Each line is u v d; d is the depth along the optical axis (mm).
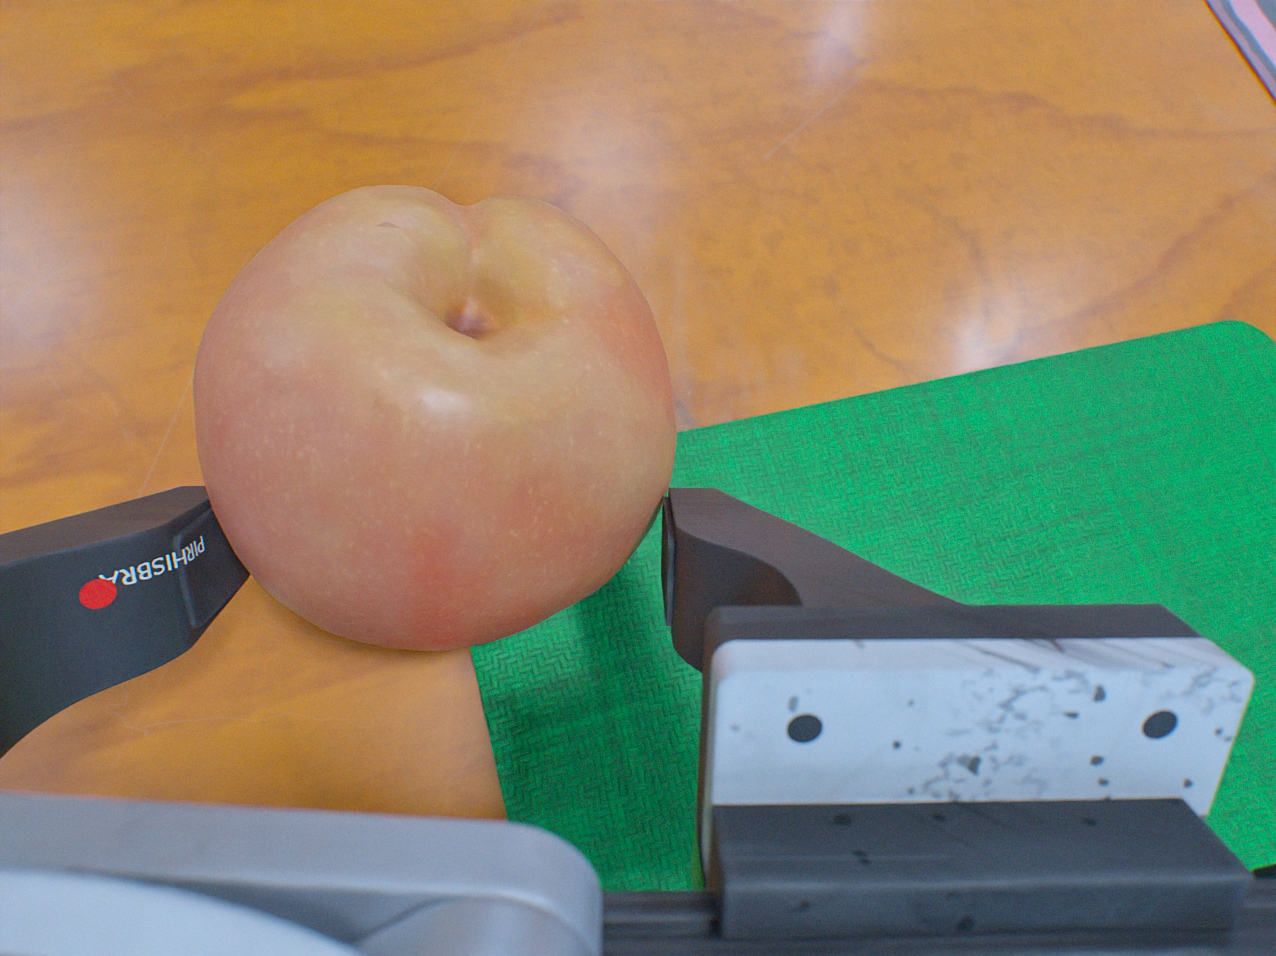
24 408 164
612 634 167
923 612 67
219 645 155
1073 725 61
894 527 187
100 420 165
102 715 147
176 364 172
